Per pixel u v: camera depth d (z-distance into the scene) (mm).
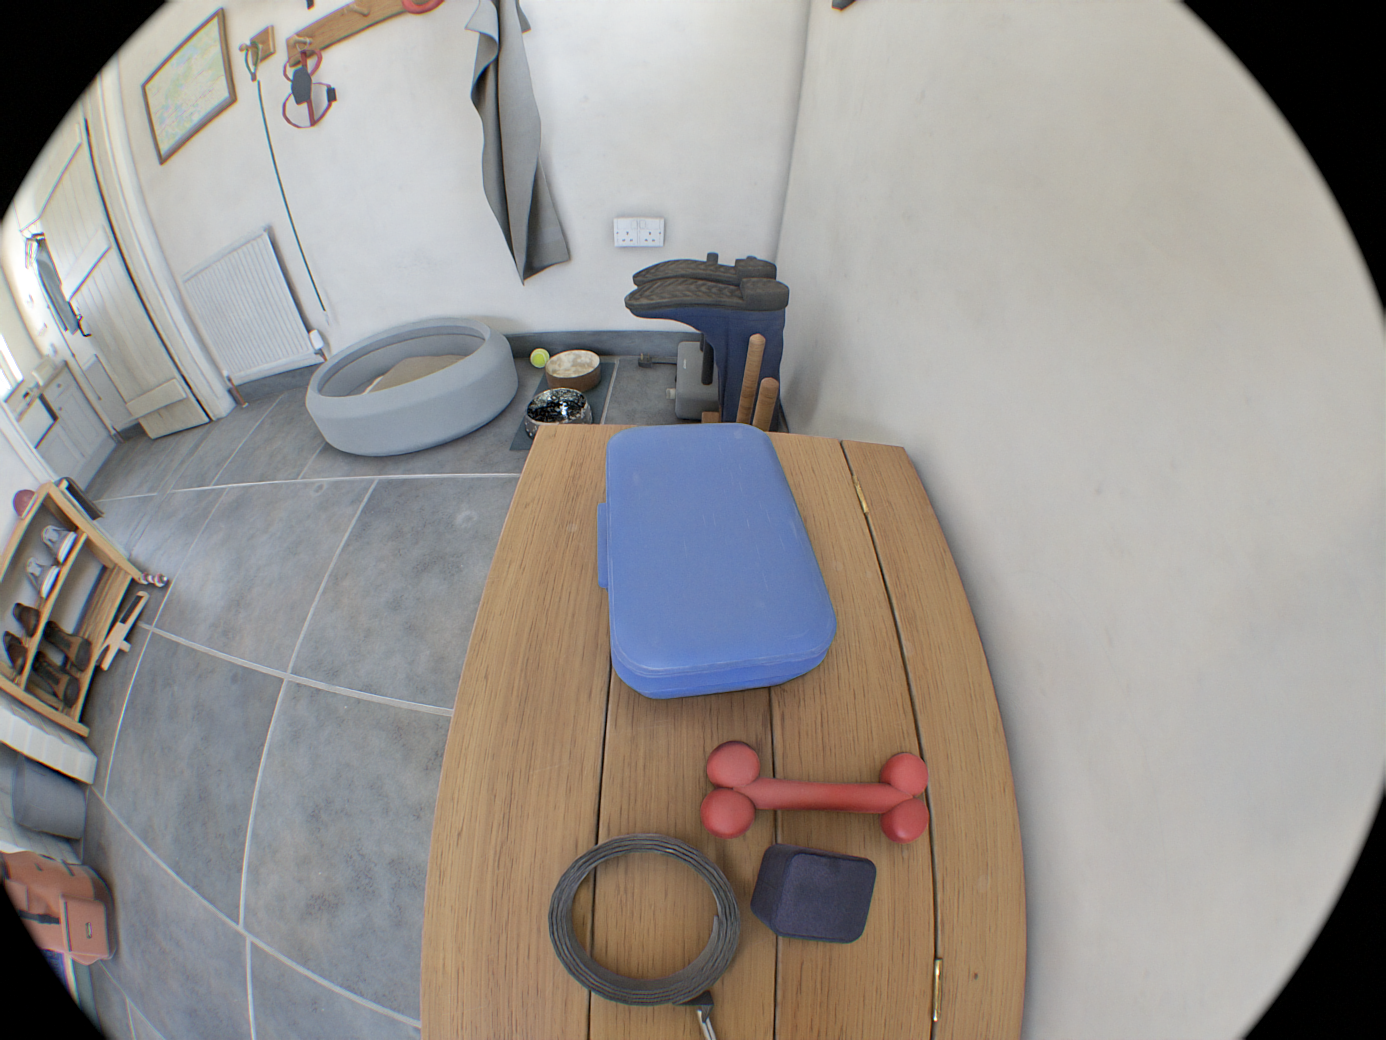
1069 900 145
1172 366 119
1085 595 205
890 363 492
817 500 386
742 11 469
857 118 434
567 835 219
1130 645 161
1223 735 80
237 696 624
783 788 218
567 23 492
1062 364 213
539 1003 152
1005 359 278
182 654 647
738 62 601
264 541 882
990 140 204
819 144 616
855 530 366
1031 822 211
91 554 596
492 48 475
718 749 232
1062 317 202
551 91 661
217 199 585
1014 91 144
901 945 172
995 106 175
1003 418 291
